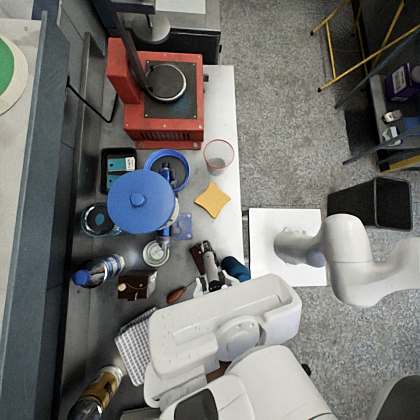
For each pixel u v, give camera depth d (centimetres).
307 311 151.8
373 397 146.3
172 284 61.7
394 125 141.0
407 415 9.6
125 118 60.2
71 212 52.9
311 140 176.2
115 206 24.9
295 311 19.6
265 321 18.7
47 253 22.3
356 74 192.8
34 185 20.8
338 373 146.7
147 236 63.3
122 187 25.3
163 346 17.4
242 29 188.5
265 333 19.1
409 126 141.3
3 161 21.0
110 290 59.8
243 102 175.9
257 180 165.2
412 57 149.4
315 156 174.0
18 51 22.8
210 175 68.6
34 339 20.4
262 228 79.9
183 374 16.2
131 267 61.4
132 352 51.8
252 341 19.9
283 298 21.9
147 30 43.0
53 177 23.5
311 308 152.5
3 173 20.8
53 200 23.4
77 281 44.4
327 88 186.9
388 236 168.3
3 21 23.6
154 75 59.5
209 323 19.7
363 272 40.5
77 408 43.8
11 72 21.5
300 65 188.2
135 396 56.0
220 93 74.2
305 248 57.1
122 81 51.6
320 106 182.9
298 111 179.8
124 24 43.1
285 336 20.4
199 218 65.8
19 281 18.8
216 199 65.7
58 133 24.4
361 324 154.1
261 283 24.7
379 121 140.4
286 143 173.4
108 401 48.5
